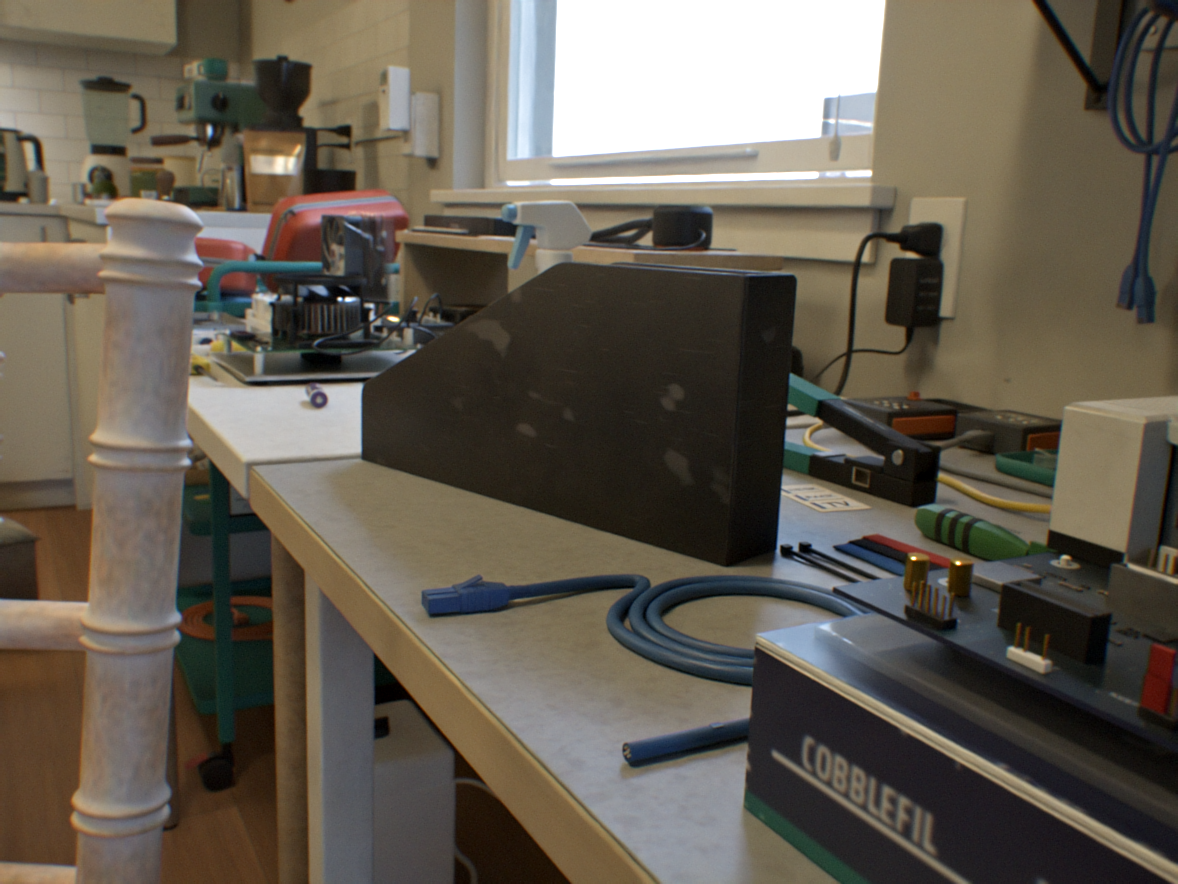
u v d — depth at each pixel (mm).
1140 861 203
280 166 2315
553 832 326
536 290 595
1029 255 978
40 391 3224
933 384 1089
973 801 236
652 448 552
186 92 2718
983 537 553
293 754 805
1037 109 961
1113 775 229
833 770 276
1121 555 317
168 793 419
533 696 378
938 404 895
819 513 638
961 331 1053
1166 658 216
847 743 270
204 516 1806
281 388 1006
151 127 3778
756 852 289
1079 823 215
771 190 1239
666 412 542
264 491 663
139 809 404
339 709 693
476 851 1623
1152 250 875
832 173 1409
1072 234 938
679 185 1584
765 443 537
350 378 1084
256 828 1661
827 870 280
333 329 1090
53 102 3624
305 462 736
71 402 3270
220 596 1712
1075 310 940
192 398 936
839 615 470
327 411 900
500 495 636
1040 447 814
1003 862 230
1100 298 918
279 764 813
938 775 245
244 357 1130
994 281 1014
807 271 1246
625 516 570
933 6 1058
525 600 473
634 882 284
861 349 1092
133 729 400
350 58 2723
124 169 3319
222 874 1543
